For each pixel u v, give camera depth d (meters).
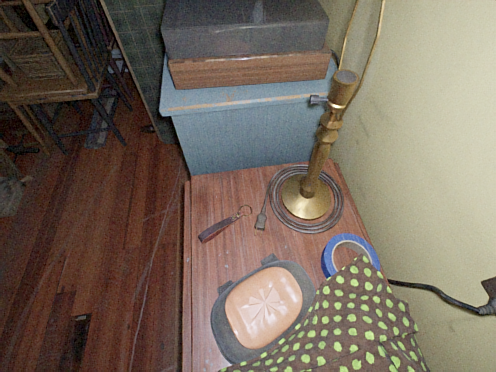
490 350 0.407
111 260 1.281
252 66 0.562
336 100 0.392
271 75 0.586
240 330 0.437
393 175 0.599
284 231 0.608
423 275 0.538
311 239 0.597
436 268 0.500
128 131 1.798
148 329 1.111
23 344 1.078
